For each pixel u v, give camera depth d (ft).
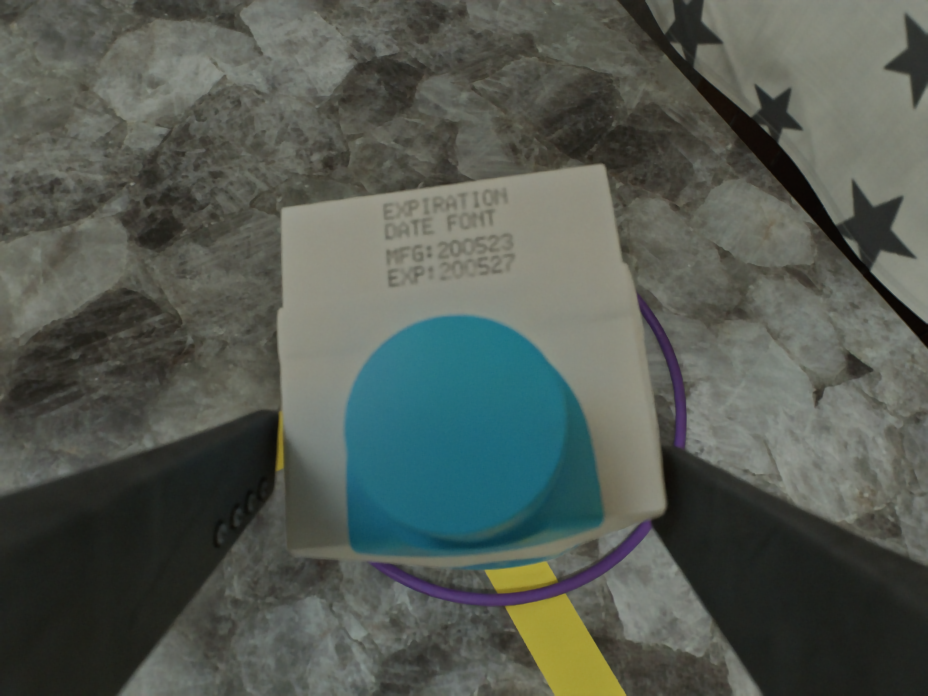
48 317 1.199
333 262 0.396
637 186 1.426
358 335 0.377
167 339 1.200
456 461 0.305
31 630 0.165
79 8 1.505
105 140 1.365
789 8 1.326
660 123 1.504
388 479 0.306
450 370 0.317
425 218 0.398
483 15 1.599
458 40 1.559
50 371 1.158
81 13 1.499
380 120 1.443
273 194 1.344
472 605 1.058
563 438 0.304
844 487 1.188
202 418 1.146
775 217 1.421
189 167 1.354
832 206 1.421
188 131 1.390
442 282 0.386
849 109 1.317
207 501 0.281
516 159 1.429
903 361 1.303
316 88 1.465
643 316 1.297
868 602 0.193
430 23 1.574
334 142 1.409
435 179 1.391
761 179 1.461
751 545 0.267
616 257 0.381
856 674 0.195
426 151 1.419
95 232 1.276
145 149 1.363
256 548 1.067
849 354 1.299
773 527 0.252
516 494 0.299
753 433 1.216
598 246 0.384
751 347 1.288
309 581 1.054
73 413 1.132
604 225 0.387
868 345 1.311
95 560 0.193
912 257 1.291
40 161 1.331
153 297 1.231
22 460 1.094
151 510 0.227
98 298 1.221
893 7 1.169
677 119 1.513
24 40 1.455
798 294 1.347
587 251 0.384
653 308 1.306
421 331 0.324
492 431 0.307
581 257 0.383
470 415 0.310
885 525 1.166
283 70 1.479
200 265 1.265
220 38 1.502
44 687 0.173
